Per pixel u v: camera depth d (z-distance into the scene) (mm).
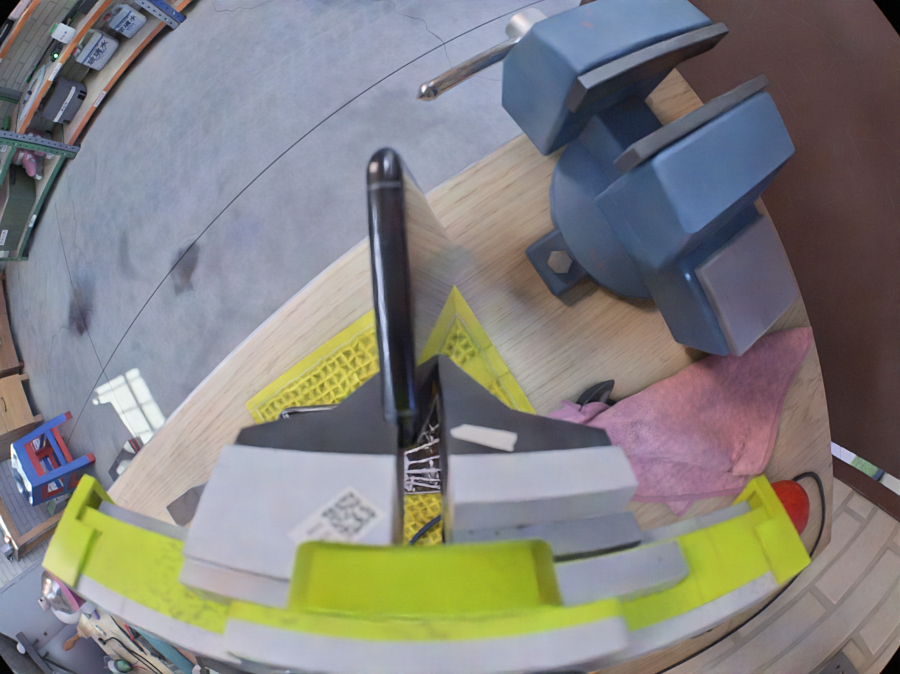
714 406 224
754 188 110
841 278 244
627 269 209
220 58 1016
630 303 230
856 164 147
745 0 137
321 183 1070
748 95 93
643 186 121
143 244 1149
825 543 242
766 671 176
